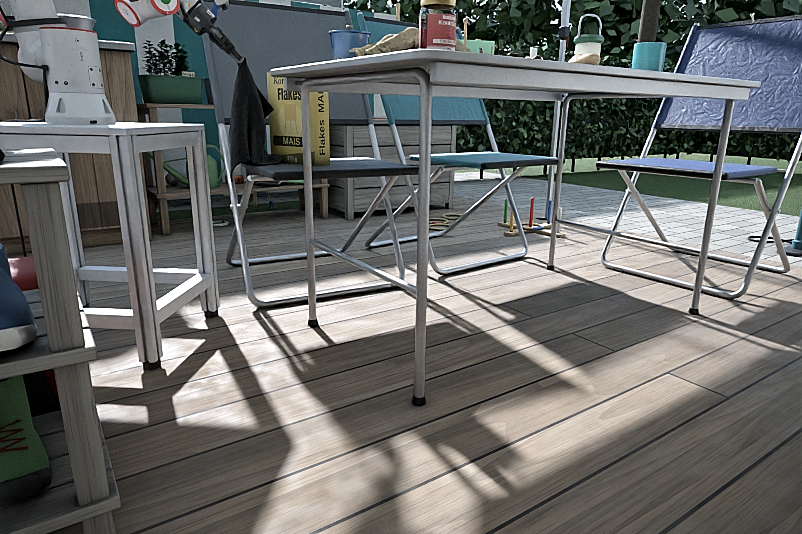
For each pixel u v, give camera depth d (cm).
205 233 153.9
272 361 133.9
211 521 81.6
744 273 217.2
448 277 205.0
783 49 198.3
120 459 95.6
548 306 175.8
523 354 140.3
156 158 255.3
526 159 200.4
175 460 95.6
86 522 68.3
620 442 103.2
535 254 241.0
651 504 86.8
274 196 390.2
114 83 227.5
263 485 89.6
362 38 135.1
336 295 180.3
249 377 125.7
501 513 84.3
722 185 500.4
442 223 301.3
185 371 128.0
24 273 87.4
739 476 94.0
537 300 181.3
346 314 165.8
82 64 124.8
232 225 290.1
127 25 287.4
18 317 60.8
